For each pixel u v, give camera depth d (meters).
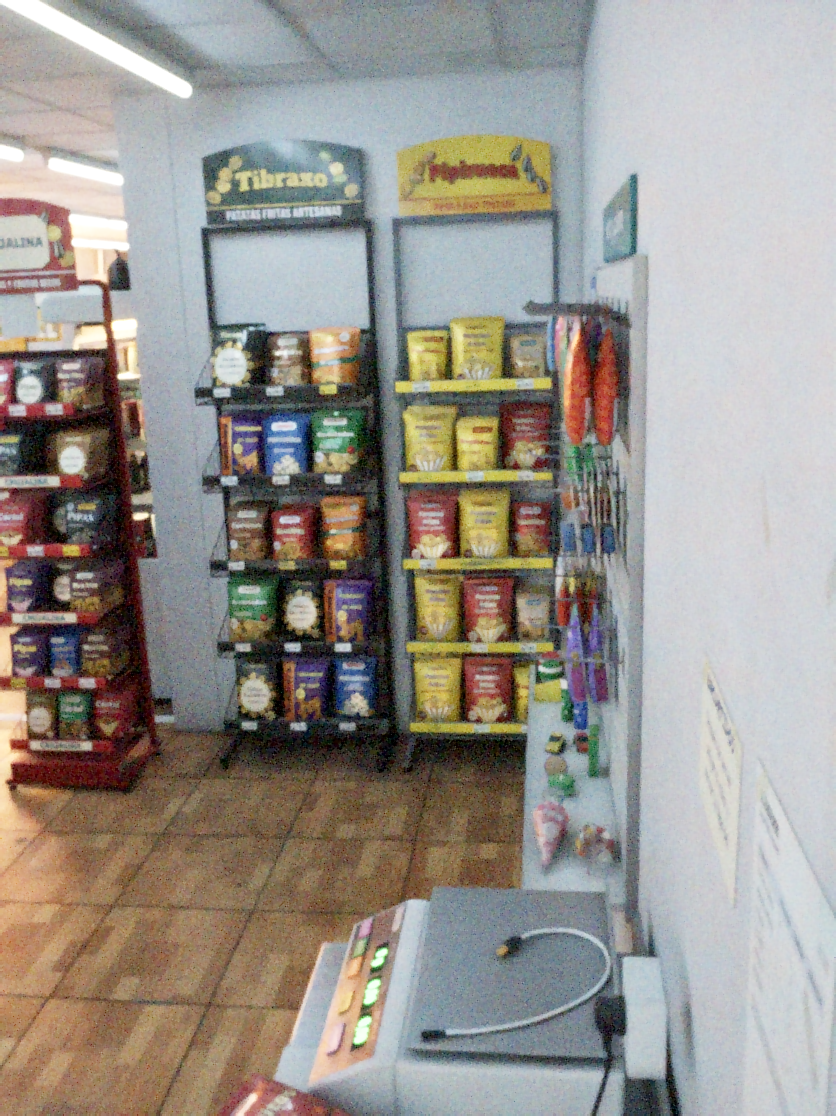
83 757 4.130
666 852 1.326
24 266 3.710
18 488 3.872
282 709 4.417
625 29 1.859
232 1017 2.787
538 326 3.999
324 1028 1.375
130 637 4.277
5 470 3.894
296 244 4.069
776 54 0.661
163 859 3.591
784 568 0.655
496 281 4.020
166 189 4.072
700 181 0.990
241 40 3.279
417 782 4.084
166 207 4.089
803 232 0.598
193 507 4.380
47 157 5.336
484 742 4.418
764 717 0.719
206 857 3.594
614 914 2.397
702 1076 1.020
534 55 3.656
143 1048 2.683
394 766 4.229
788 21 0.627
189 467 4.339
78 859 3.610
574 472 1.902
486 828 3.716
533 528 4.071
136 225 4.119
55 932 3.194
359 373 3.865
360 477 4.061
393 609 4.392
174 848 3.661
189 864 3.553
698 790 1.039
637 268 1.507
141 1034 2.734
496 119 3.877
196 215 4.084
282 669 4.400
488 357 3.817
